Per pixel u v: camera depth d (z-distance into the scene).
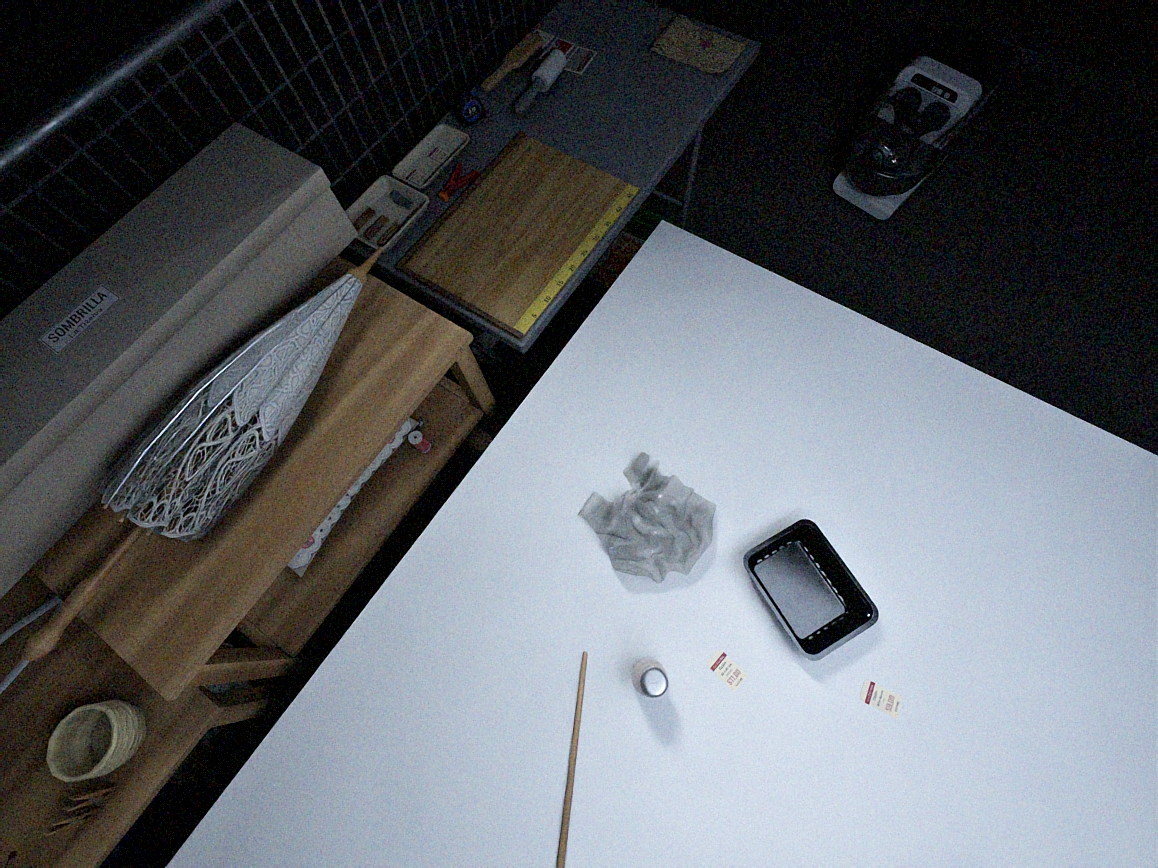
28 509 0.760
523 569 0.904
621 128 1.320
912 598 0.859
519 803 0.782
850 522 0.908
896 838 0.746
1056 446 0.939
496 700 0.833
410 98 2.490
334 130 2.436
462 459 1.438
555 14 1.492
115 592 0.788
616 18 1.474
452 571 0.909
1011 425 0.957
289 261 0.916
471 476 0.969
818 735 0.796
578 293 1.873
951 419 0.966
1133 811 0.745
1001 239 2.048
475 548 0.921
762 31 2.546
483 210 1.237
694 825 0.762
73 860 0.770
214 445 0.736
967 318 1.930
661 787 0.781
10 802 0.801
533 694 0.834
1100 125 2.234
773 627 0.853
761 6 2.613
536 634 0.866
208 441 0.734
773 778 0.778
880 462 0.943
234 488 0.839
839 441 0.961
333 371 0.908
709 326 1.061
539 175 1.268
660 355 1.042
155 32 0.874
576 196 1.239
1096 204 2.088
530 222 1.217
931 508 0.910
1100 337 1.878
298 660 1.019
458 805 0.784
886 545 0.891
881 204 2.046
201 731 0.826
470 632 0.871
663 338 1.056
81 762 0.796
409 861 0.762
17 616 0.901
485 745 0.811
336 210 0.944
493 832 0.770
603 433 0.988
